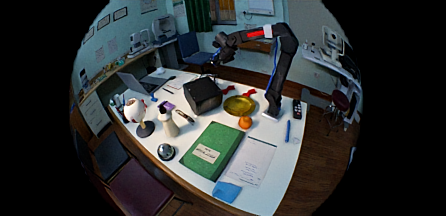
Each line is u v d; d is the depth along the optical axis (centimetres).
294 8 131.2
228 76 256.4
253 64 233.3
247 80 239.6
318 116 152.9
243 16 185.6
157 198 57.5
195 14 220.0
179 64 324.9
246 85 90.6
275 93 57.0
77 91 123.8
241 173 45.7
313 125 143.3
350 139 99.2
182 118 72.1
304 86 195.2
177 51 318.0
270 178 42.0
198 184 43.8
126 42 204.4
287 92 202.6
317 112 159.1
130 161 77.5
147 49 213.7
